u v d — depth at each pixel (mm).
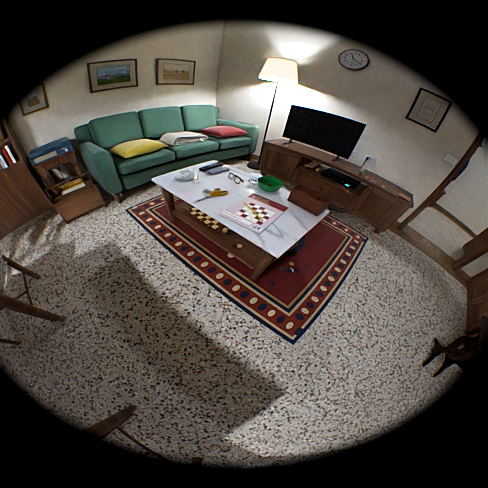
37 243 1047
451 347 551
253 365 723
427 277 1177
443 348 608
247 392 619
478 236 1310
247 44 964
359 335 842
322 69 918
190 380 641
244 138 1836
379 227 1408
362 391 590
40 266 921
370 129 1158
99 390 508
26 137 791
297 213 850
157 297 927
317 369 709
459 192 1848
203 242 1219
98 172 1085
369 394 568
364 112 1066
